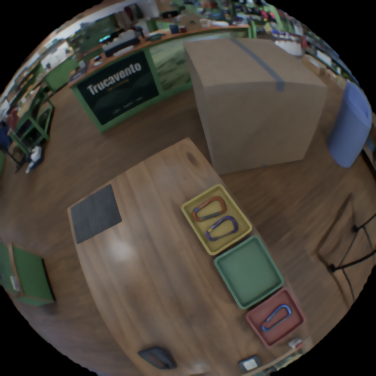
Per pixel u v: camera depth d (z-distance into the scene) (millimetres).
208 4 1524
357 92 665
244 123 1147
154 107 2279
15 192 2300
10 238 1883
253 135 1257
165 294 498
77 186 1954
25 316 1149
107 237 612
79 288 1420
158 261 548
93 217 653
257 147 1383
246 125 1164
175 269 529
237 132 1220
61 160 2242
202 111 1425
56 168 2197
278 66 919
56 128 2715
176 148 721
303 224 1334
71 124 2604
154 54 1708
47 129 2833
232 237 538
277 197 1488
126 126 2215
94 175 1966
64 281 1468
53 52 2792
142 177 691
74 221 662
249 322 394
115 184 702
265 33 1827
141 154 1955
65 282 1462
